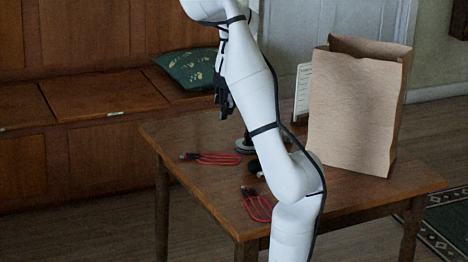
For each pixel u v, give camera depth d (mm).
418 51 4551
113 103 3356
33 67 3539
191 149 2370
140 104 3360
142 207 3452
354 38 2308
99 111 3274
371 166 2265
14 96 3372
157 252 2671
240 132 2494
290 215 1624
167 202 2590
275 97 1565
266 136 1565
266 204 2100
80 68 3641
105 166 3408
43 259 3055
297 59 4315
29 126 3144
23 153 3213
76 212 3384
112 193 3520
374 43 2289
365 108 2208
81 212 3386
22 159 3222
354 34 4415
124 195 3537
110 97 3412
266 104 1564
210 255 3145
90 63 3653
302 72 2498
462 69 4765
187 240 3235
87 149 3336
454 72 4746
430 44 4570
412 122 4419
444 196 3658
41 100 3347
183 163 2286
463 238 3334
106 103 3352
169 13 3719
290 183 1555
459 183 3791
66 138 3277
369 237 3320
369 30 4450
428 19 4486
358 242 3282
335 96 2227
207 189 2157
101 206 3440
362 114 2218
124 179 3482
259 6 4060
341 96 2221
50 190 3343
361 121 2222
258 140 1580
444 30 4574
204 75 3464
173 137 2437
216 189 2159
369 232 3356
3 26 3395
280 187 1570
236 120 2574
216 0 1574
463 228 3407
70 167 3335
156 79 3625
